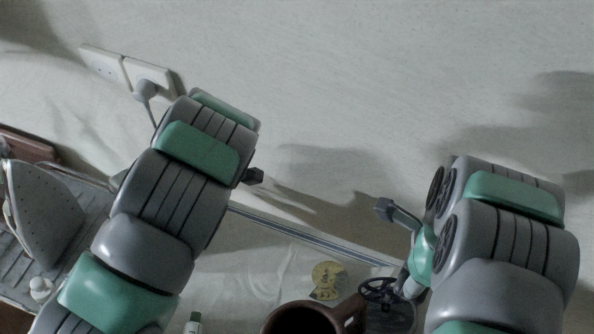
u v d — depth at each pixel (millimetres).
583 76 816
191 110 692
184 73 1166
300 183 1283
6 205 1103
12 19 1268
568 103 858
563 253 513
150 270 623
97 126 1457
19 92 1489
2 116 1627
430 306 517
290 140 1186
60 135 1571
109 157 1550
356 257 1150
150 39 1131
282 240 1178
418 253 780
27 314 1680
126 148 1479
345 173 1193
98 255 631
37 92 1453
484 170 588
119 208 634
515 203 548
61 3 1160
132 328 619
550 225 541
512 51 832
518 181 579
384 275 1125
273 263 1156
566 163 942
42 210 1122
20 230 1092
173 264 632
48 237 1160
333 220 1338
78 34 1212
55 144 1621
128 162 1528
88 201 1274
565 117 878
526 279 491
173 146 658
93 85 1329
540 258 510
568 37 783
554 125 897
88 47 1218
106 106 1372
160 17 1075
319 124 1114
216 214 638
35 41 1294
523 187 572
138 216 636
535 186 588
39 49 1310
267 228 1195
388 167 1125
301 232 1185
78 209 1214
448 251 525
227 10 995
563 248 516
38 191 1098
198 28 1056
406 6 848
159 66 1178
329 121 1097
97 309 622
